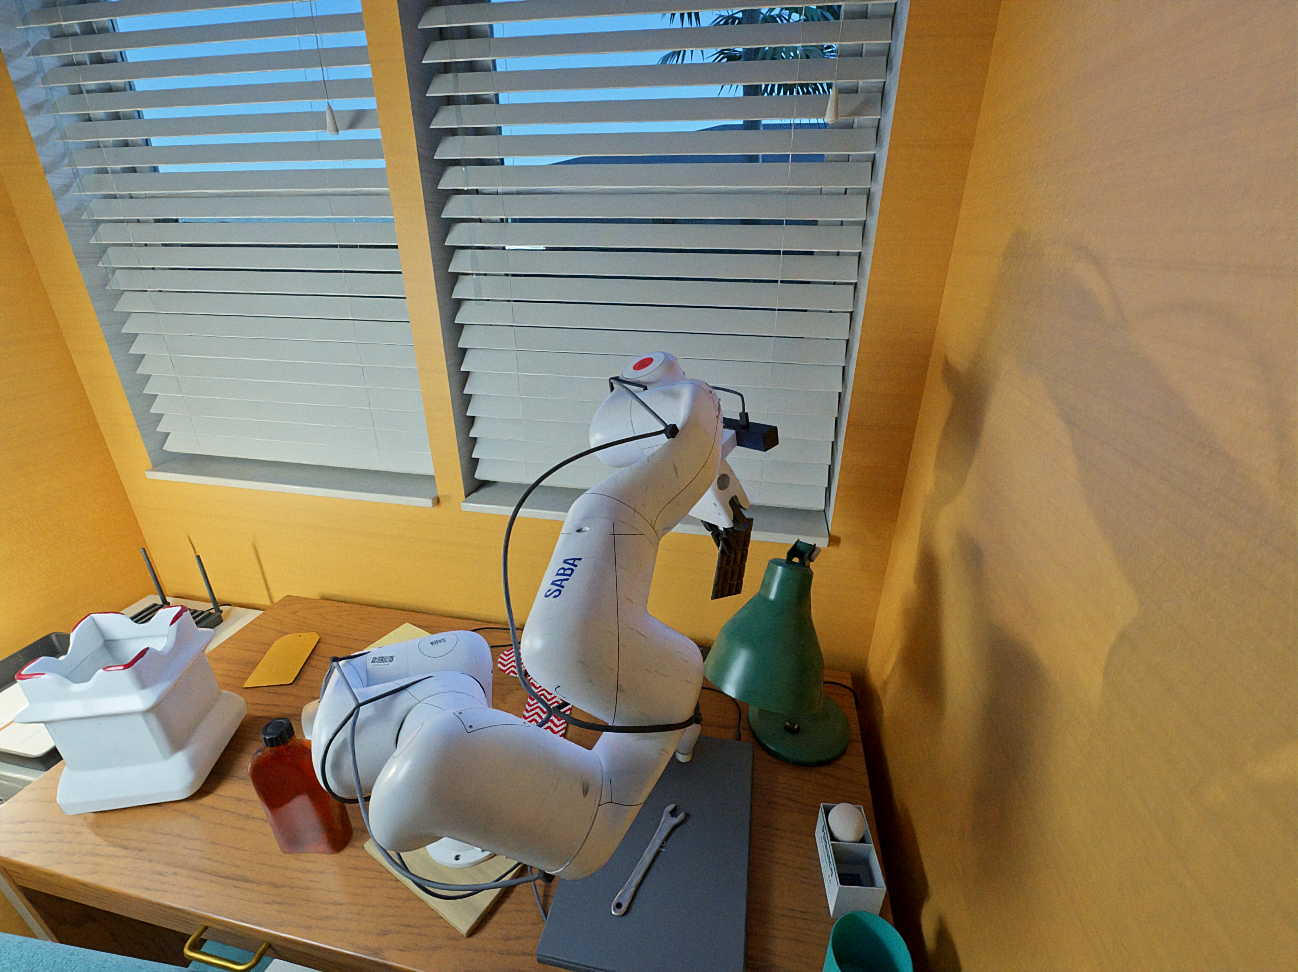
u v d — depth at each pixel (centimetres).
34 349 111.5
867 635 108.3
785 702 60.3
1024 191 58.2
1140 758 34.8
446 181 93.0
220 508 127.1
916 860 72.9
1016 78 62.4
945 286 82.0
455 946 64.2
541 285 98.1
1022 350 55.9
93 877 70.2
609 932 63.9
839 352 92.8
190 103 95.1
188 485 126.2
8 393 108.1
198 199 104.6
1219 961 27.8
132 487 129.8
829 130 82.1
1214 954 28.1
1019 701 50.4
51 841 74.2
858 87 85.7
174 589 141.3
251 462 129.3
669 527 50.2
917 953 69.3
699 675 41.5
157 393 120.8
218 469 125.2
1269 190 28.9
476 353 106.1
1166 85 37.5
